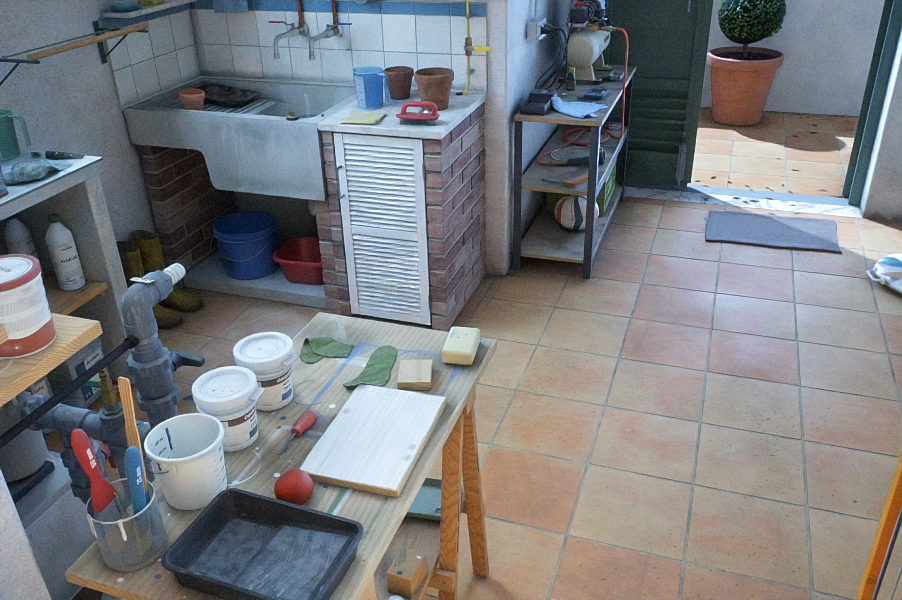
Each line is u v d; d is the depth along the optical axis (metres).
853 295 3.443
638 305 3.426
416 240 3.119
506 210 3.567
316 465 1.406
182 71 3.610
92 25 3.095
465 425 1.782
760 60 5.333
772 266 3.709
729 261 3.768
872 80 4.093
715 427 2.678
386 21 3.318
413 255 3.169
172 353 1.758
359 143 3.004
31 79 2.860
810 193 4.487
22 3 2.783
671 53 4.313
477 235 3.498
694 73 4.302
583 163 3.794
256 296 3.584
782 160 4.982
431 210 3.034
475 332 1.750
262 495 1.291
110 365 3.001
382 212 3.113
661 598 2.067
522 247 3.765
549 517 2.335
